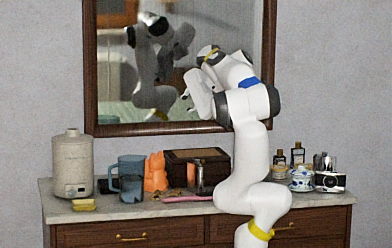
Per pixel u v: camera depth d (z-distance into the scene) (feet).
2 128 11.208
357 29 12.041
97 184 11.020
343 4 11.903
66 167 10.396
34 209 11.571
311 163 12.268
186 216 10.356
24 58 11.059
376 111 12.414
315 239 10.843
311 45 11.937
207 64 9.564
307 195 10.819
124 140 11.635
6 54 10.993
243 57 9.982
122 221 10.198
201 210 10.308
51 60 11.147
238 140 8.567
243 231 9.111
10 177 11.389
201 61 9.777
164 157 11.311
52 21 11.030
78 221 9.979
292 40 11.855
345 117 12.322
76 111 11.385
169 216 10.239
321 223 10.789
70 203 10.391
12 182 11.411
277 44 11.817
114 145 11.619
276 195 8.941
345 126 12.356
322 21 11.891
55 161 10.463
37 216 11.604
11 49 10.993
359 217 12.767
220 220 10.470
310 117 12.194
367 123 12.426
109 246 10.213
